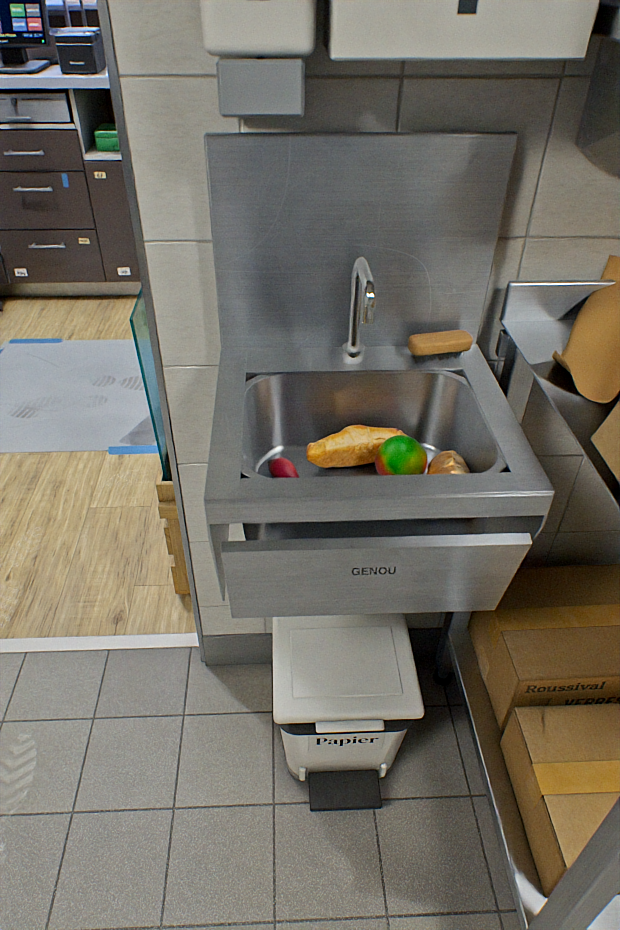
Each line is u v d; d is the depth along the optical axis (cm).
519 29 65.7
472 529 81.4
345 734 117.4
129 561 179.4
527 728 107.3
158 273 94.0
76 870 119.3
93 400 242.8
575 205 90.3
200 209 88.5
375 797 124.2
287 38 67.3
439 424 98.5
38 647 156.9
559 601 122.6
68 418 233.5
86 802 128.8
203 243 91.5
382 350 98.5
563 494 125.2
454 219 87.6
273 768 134.3
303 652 121.5
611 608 121.2
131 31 75.5
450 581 82.9
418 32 65.5
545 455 119.0
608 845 70.8
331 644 122.9
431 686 149.4
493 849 122.4
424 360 95.3
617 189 89.2
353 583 82.3
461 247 90.1
